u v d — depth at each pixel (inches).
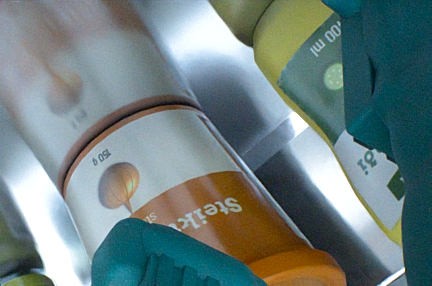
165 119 15.63
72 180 16.08
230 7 14.68
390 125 4.00
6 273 18.13
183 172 14.81
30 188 16.20
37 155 15.53
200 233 14.06
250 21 15.20
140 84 15.24
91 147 15.76
